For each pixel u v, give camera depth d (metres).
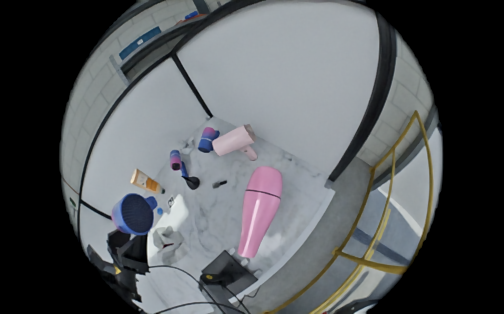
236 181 0.572
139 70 0.632
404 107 0.303
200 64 0.439
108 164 0.398
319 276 0.607
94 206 0.263
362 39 0.061
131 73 0.573
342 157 0.316
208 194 0.573
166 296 0.226
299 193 0.463
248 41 0.225
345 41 0.092
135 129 0.517
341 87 0.181
